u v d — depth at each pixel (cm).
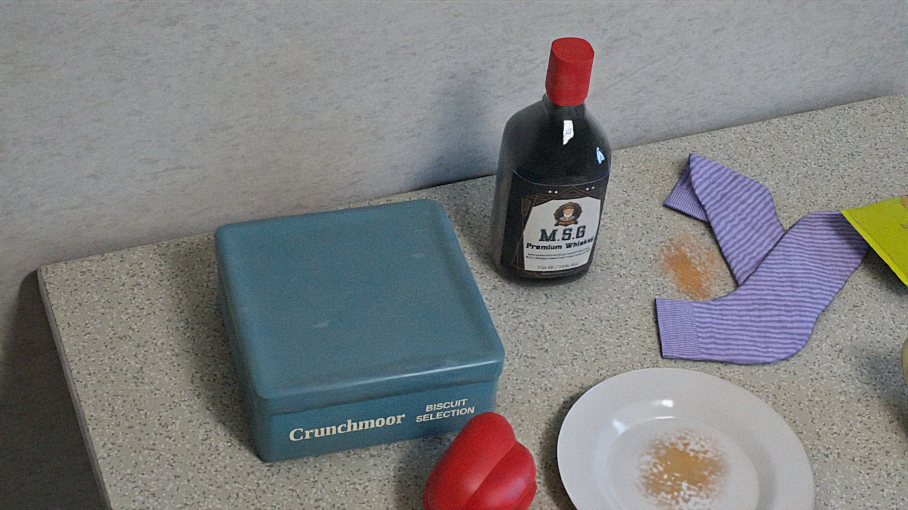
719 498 116.5
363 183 140.7
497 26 134.7
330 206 140.9
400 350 115.5
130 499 112.3
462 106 139.3
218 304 128.1
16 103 120.3
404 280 121.2
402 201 127.9
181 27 121.8
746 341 129.5
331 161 137.4
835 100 159.4
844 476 119.9
